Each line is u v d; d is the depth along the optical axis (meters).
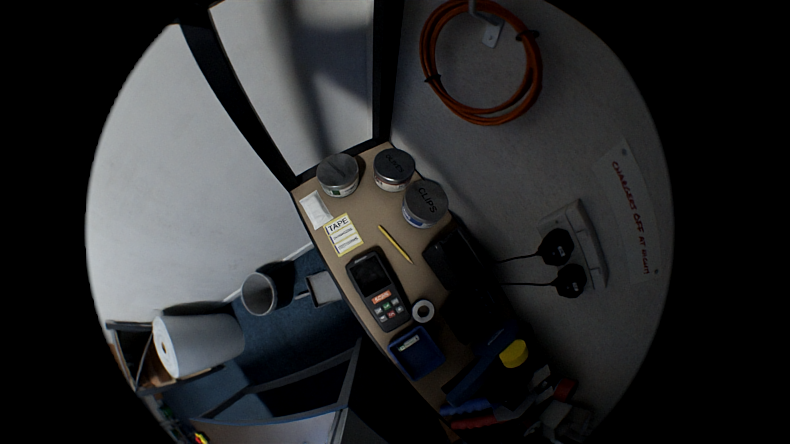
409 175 0.384
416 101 0.320
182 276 0.489
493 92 0.169
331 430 0.221
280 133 0.411
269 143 0.270
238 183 0.443
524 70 0.104
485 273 0.377
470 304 0.339
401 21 0.157
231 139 0.313
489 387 0.225
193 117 0.181
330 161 0.391
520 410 0.142
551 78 0.080
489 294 0.329
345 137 0.589
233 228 0.581
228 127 0.279
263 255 0.931
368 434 0.257
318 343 1.076
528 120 0.151
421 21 0.148
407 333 0.314
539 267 0.251
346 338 1.102
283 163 0.337
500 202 0.286
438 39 0.163
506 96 0.156
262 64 0.206
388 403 0.929
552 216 0.175
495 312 0.316
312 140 0.512
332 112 0.457
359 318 0.342
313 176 0.443
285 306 1.115
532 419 0.163
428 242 0.397
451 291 0.363
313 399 0.905
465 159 0.310
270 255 0.991
